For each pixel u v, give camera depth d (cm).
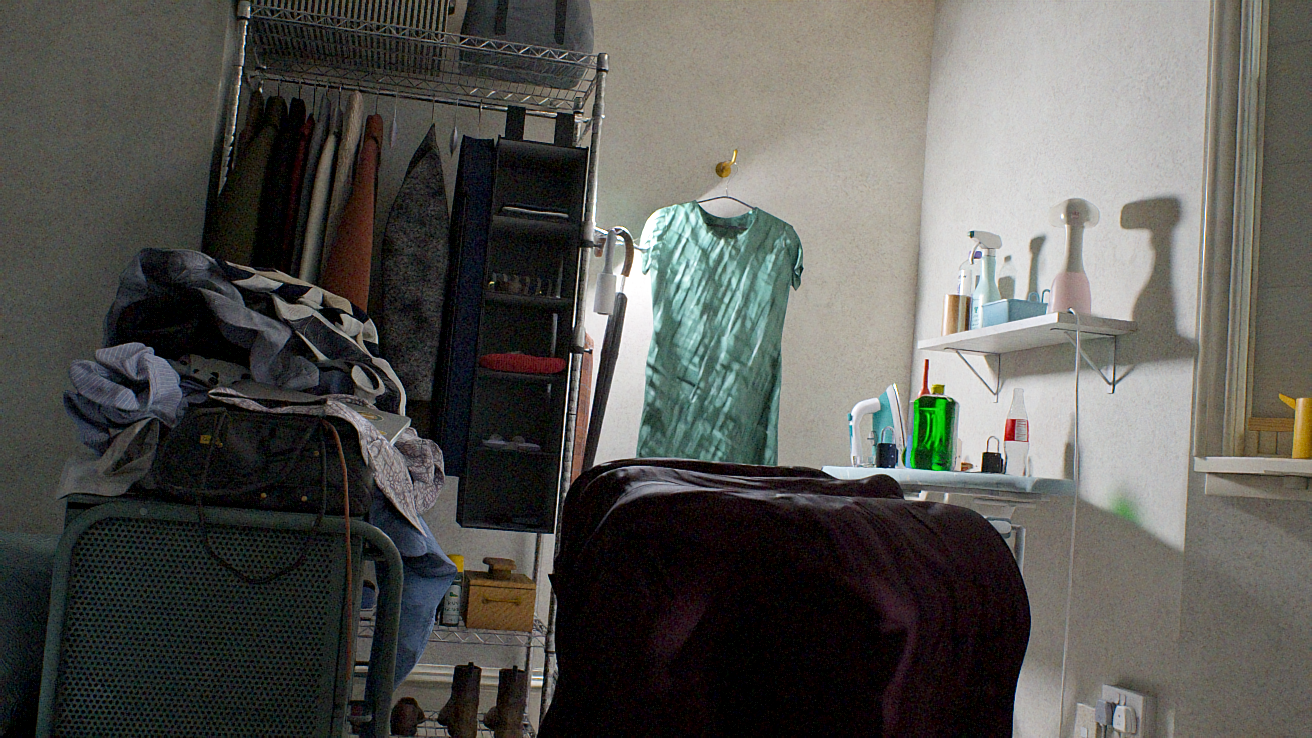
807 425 376.0
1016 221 325.8
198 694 180.1
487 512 340.6
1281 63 243.5
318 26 318.3
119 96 304.4
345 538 185.6
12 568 215.6
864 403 354.9
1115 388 273.0
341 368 232.4
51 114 300.8
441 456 215.3
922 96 390.1
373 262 352.1
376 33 310.3
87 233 301.0
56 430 297.0
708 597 129.9
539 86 351.3
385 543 184.7
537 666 355.1
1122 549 264.3
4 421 294.7
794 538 129.8
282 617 183.1
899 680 120.4
